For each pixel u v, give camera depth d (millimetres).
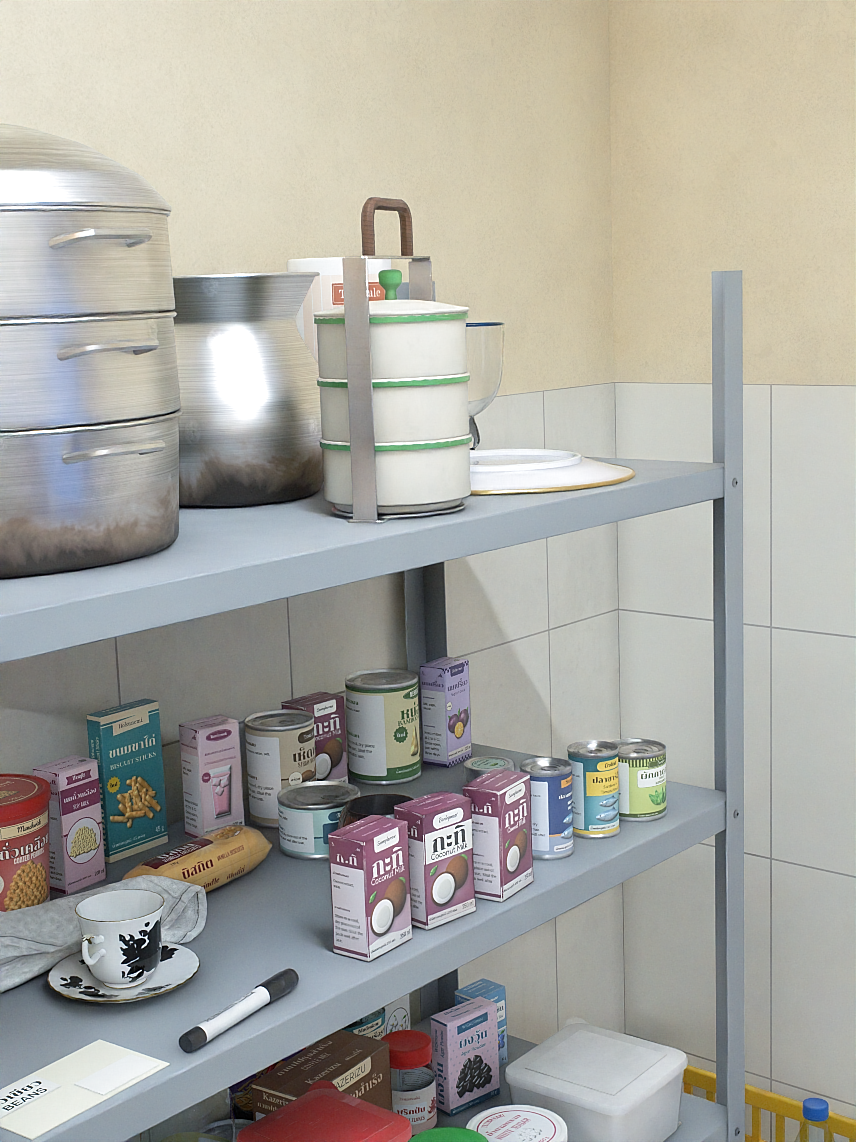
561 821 1627
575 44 2244
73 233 1150
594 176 2303
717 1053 1889
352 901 1397
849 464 2166
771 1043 2380
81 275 1182
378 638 2041
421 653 2077
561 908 1572
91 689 1709
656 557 2381
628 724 2457
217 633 1836
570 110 2248
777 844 2323
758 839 2342
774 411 2224
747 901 2370
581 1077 1783
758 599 2283
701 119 2228
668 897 2458
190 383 1515
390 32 1966
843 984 2289
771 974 2362
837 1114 2244
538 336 2236
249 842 1602
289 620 1920
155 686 1774
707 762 2378
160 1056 1240
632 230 2324
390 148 1983
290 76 1849
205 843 1570
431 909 1463
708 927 2420
